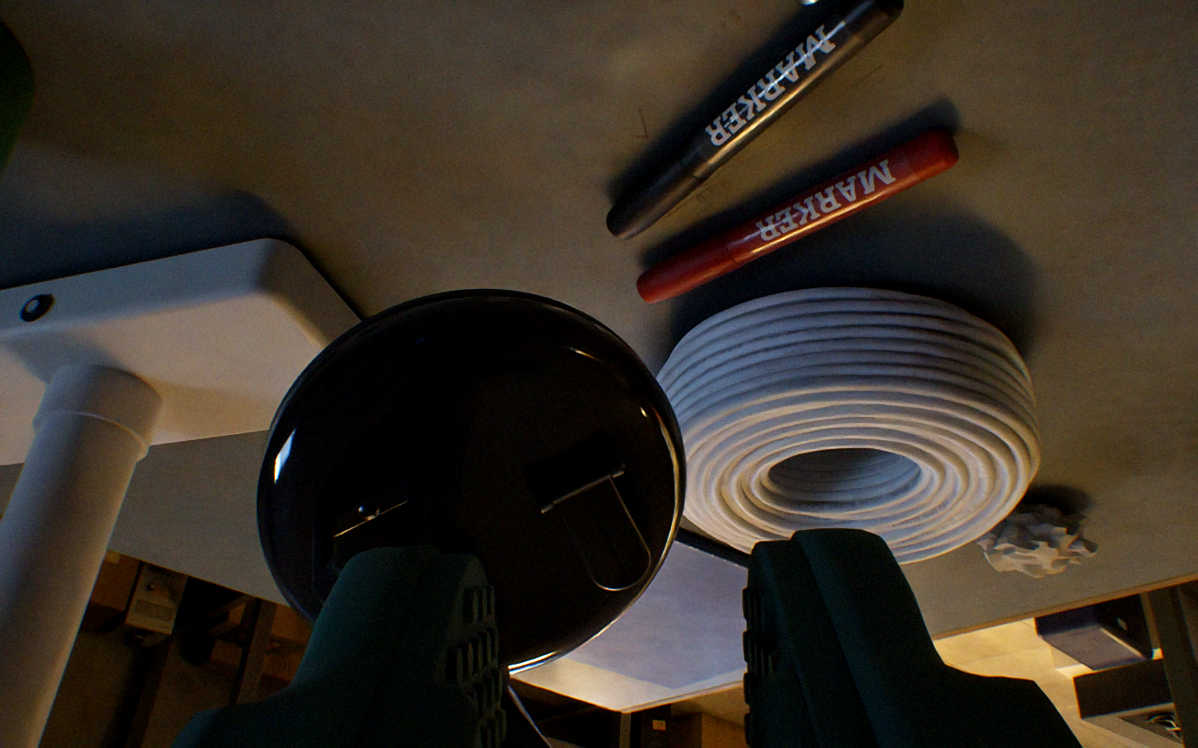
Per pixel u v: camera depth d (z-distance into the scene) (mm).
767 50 335
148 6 334
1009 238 404
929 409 406
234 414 488
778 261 423
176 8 334
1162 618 1814
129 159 393
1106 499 578
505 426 140
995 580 680
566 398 141
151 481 623
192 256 431
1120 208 387
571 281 441
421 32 337
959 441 422
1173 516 591
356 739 60
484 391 137
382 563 80
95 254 443
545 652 158
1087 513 594
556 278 440
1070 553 580
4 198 415
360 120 370
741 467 451
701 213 401
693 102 355
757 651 80
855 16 308
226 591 2676
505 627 153
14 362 460
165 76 358
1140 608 2071
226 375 460
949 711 59
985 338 424
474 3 326
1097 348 461
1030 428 427
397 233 421
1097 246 405
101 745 2634
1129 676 2131
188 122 375
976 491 461
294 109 367
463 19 331
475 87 355
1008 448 432
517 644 155
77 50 350
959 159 370
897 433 422
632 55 340
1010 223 397
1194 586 2255
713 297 445
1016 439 425
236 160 390
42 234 433
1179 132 355
